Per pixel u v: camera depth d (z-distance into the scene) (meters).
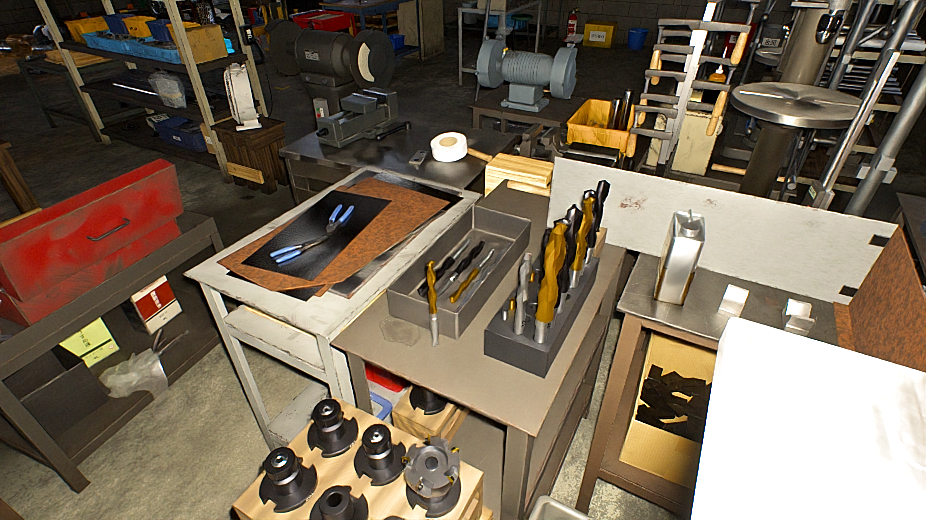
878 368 0.143
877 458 0.120
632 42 7.266
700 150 2.076
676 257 1.031
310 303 1.217
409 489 0.862
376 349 0.989
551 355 0.919
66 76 4.071
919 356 0.741
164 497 1.719
